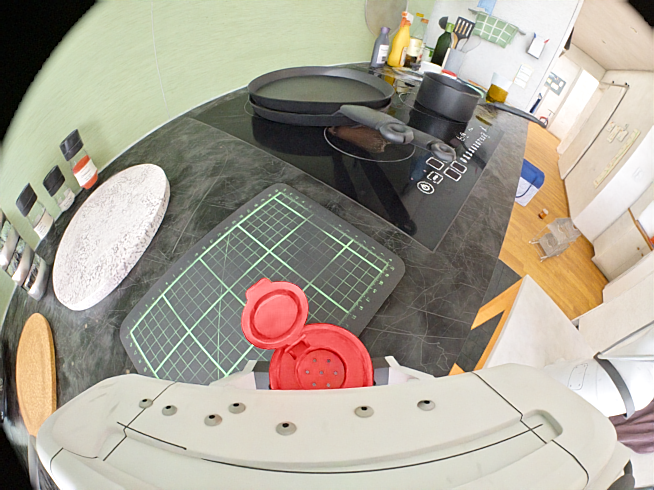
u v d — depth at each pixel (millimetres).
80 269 137
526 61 558
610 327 915
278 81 366
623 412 164
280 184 245
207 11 165
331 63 550
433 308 208
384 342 187
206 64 279
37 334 82
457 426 59
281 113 289
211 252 193
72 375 100
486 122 504
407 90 503
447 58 691
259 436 53
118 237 166
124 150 255
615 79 1118
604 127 1600
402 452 51
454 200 286
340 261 211
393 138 171
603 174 1523
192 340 156
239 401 68
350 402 74
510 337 394
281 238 212
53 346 98
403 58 645
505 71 665
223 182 239
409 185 283
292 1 270
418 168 306
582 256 1834
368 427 62
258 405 68
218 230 205
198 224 208
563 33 312
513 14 390
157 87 228
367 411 67
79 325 126
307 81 376
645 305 661
